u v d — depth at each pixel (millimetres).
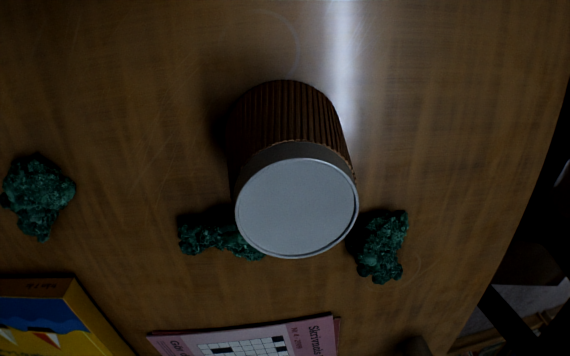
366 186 298
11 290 315
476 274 394
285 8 212
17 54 206
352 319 418
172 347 422
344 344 457
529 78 246
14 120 236
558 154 1009
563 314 295
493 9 213
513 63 238
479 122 269
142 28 211
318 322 402
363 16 217
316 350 445
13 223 297
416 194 308
